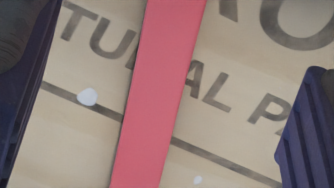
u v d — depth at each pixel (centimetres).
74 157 20.0
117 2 17.6
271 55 18.2
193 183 20.4
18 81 11.6
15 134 11.3
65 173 20.3
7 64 11.7
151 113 18.5
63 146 19.8
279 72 18.5
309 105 14.0
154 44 17.4
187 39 17.3
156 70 17.8
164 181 20.4
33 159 20.1
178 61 17.7
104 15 17.7
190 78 18.6
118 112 19.2
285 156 14.5
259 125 19.3
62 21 17.9
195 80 18.6
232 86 18.7
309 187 13.1
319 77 14.4
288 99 18.9
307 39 18.0
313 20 17.7
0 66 11.6
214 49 18.2
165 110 18.4
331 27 17.8
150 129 18.8
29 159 20.1
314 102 14.0
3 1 13.0
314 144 13.3
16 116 11.2
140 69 17.8
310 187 13.1
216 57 18.3
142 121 18.6
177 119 19.3
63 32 18.0
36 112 19.3
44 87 18.9
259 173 20.1
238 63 18.3
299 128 14.3
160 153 19.2
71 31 18.0
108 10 17.7
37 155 20.0
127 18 17.8
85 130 19.5
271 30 17.8
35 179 20.5
